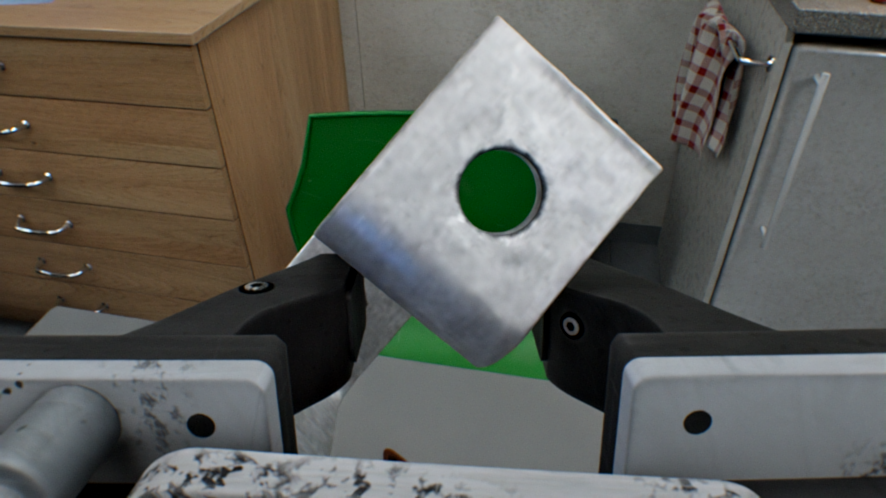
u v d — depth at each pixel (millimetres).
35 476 53
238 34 1201
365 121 900
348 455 515
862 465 67
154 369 65
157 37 1046
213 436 66
